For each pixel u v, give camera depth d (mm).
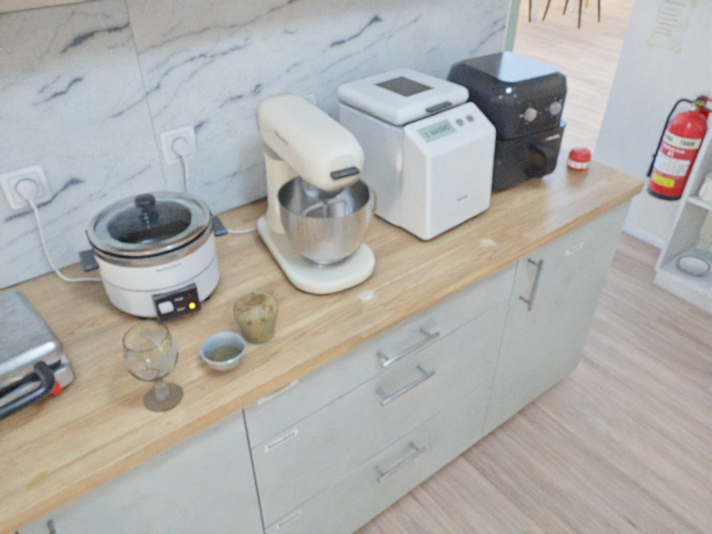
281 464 1282
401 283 1318
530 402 2200
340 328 1198
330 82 1572
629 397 2221
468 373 1643
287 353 1140
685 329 2527
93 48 1174
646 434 2085
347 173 1124
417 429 1615
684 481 1934
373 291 1295
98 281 1320
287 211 1200
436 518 1826
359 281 1297
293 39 1441
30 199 1209
